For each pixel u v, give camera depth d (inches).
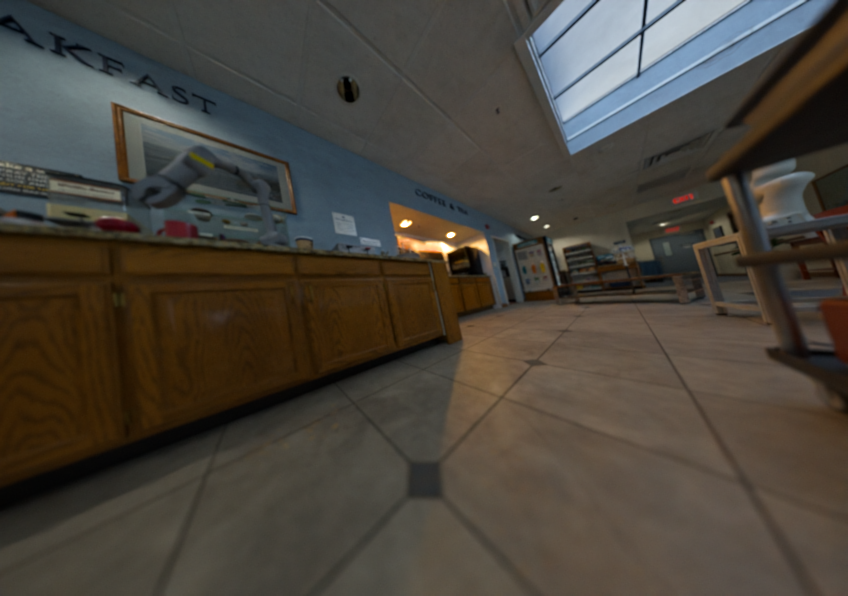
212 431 23.98
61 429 16.69
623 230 174.85
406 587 9.12
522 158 88.80
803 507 10.35
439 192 110.01
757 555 8.86
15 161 29.88
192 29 38.55
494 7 40.28
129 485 17.05
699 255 51.89
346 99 55.58
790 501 10.67
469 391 26.51
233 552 11.27
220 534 12.30
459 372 33.29
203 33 39.25
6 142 29.70
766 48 54.43
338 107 56.80
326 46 43.30
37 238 17.93
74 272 18.48
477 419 20.51
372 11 38.90
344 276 37.36
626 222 175.04
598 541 9.94
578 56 68.06
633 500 11.56
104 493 16.50
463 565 9.63
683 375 24.39
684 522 10.30
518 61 50.44
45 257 17.62
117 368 19.09
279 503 13.87
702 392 20.70
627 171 110.48
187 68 44.35
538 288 156.11
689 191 146.13
